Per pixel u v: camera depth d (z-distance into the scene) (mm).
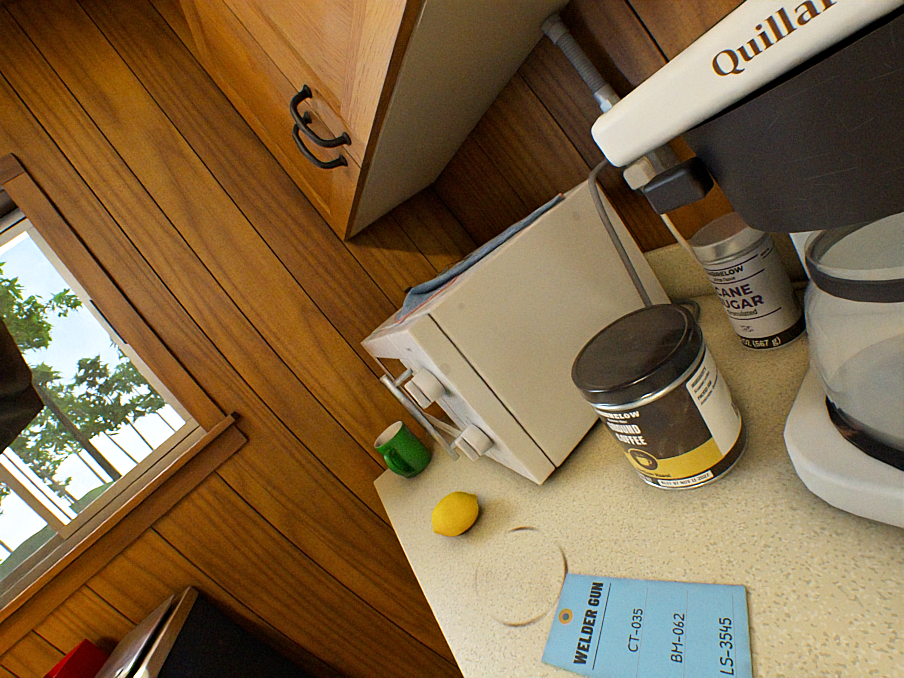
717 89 114
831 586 167
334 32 324
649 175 426
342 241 875
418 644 863
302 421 811
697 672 176
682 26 329
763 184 133
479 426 428
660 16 337
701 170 170
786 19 86
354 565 824
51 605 564
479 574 366
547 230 437
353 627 806
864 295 140
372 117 383
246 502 748
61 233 625
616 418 290
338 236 872
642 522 295
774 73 99
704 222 472
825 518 196
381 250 910
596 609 251
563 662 230
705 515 259
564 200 453
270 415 785
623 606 240
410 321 415
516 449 402
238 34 477
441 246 970
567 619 259
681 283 545
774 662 158
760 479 249
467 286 392
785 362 319
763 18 91
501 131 646
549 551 336
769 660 160
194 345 733
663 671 187
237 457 749
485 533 421
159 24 722
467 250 998
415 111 433
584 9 387
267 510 762
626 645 215
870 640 139
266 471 770
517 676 242
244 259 785
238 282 778
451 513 428
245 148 795
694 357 253
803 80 94
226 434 733
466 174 820
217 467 720
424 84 377
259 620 727
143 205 703
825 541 186
